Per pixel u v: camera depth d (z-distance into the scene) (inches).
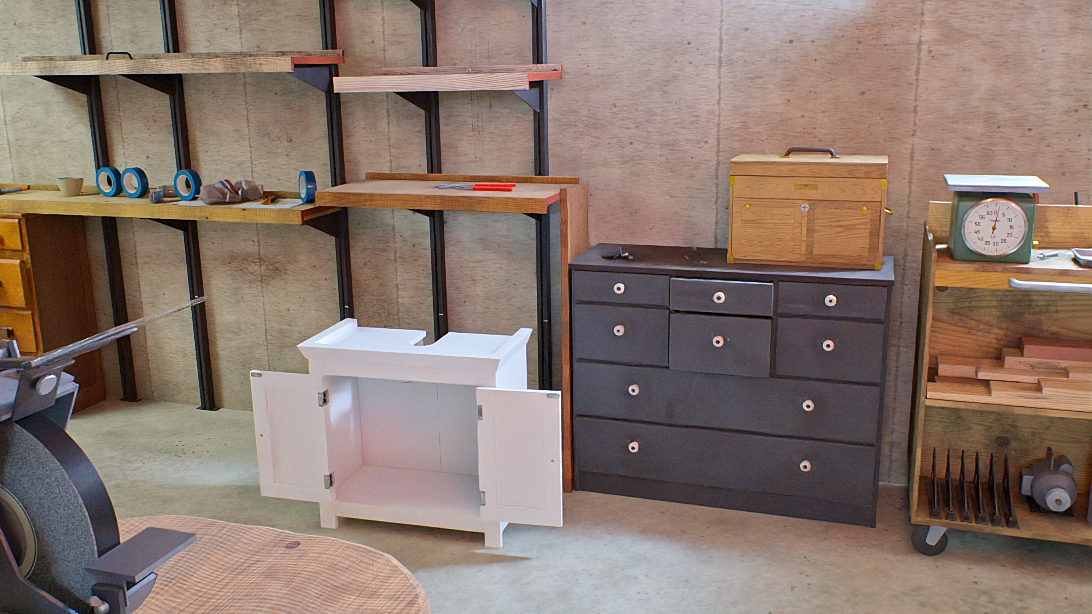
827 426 117.25
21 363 26.42
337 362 115.45
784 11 122.30
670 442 124.12
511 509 113.08
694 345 118.44
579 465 128.93
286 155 149.54
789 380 117.45
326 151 147.20
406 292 148.35
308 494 119.73
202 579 39.62
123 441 150.50
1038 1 113.32
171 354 165.33
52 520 28.81
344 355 114.38
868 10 119.24
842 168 114.54
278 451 119.74
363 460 130.78
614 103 131.72
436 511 116.85
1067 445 113.80
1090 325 110.13
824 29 121.31
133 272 163.93
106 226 161.68
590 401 126.33
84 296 163.72
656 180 132.30
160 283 162.67
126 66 136.32
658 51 128.32
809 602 102.99
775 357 118.11
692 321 117.83
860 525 119.63
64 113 160.98
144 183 150.37
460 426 125.81
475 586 107.18
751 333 115.88
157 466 140.83
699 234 132.11
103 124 158.44
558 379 143.63
